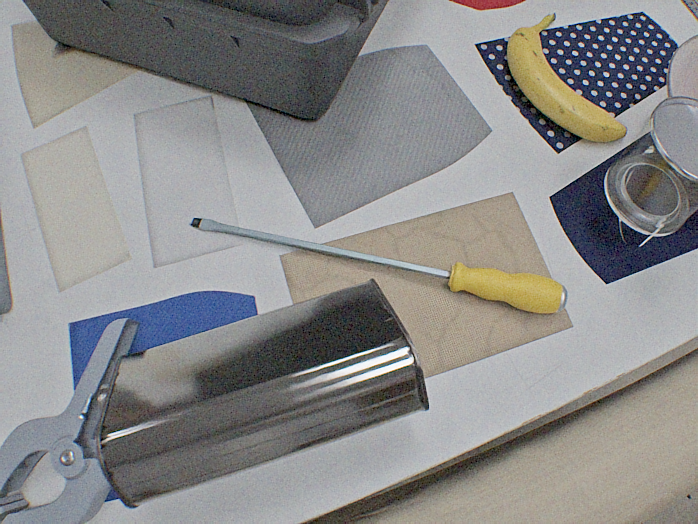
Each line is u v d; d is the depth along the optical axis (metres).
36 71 0.467
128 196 0.428
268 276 0.414
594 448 0.435
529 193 0.463
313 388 0.287
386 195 0.449
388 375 0.295
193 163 0.444
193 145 0.451
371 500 0.475
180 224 0.423
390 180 0.454
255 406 0.280
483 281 0.402
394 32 0.519
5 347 0.373
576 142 0.489
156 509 0.345
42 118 0.449
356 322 0.327
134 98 0.465
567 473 0.423
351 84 0.489
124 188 0.431
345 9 0.360
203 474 0.281
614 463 0.426
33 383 0.366
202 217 0.427
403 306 0.415
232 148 0.454
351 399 0.291
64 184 0.427
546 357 0.411
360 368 0.293
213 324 0.395
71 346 0.378
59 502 0.314
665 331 0.428
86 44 0.456
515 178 0.468
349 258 0.418
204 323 0.395
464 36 0.526
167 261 0.411
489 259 0.436
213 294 0.404
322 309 0.349
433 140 0.473
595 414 0.469
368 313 0.334
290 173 0.448
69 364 0.374
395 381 0.296
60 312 0.388
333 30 0.351
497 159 0.473
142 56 0.445
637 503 0.424
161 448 0.268
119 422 0.275
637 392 0.479
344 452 0.372
